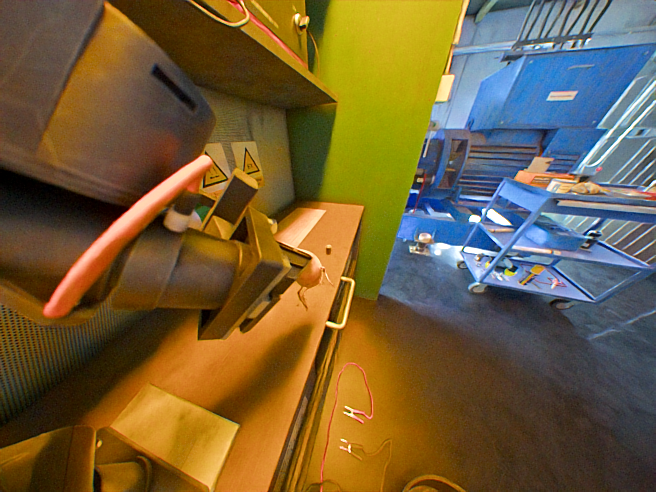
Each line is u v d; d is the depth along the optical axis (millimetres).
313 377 469
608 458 556
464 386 795
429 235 1675
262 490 155
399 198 781
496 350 926
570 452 580
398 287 1390
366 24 487
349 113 650
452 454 610
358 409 750
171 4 149
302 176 888
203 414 199
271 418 204
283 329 310
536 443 611
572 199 750
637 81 1498
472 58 1993
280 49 271
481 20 1791
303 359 265
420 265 1615
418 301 1260
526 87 1058
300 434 419
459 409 723
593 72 918
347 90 607
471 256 1445
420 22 448
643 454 552
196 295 91
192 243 90
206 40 209
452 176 1657
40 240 50
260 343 288
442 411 723
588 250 942
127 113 52
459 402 745
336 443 657
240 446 182
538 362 854
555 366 831
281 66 304
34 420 195
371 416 718
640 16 1408
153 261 72
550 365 837
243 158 553
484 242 1576
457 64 2072
